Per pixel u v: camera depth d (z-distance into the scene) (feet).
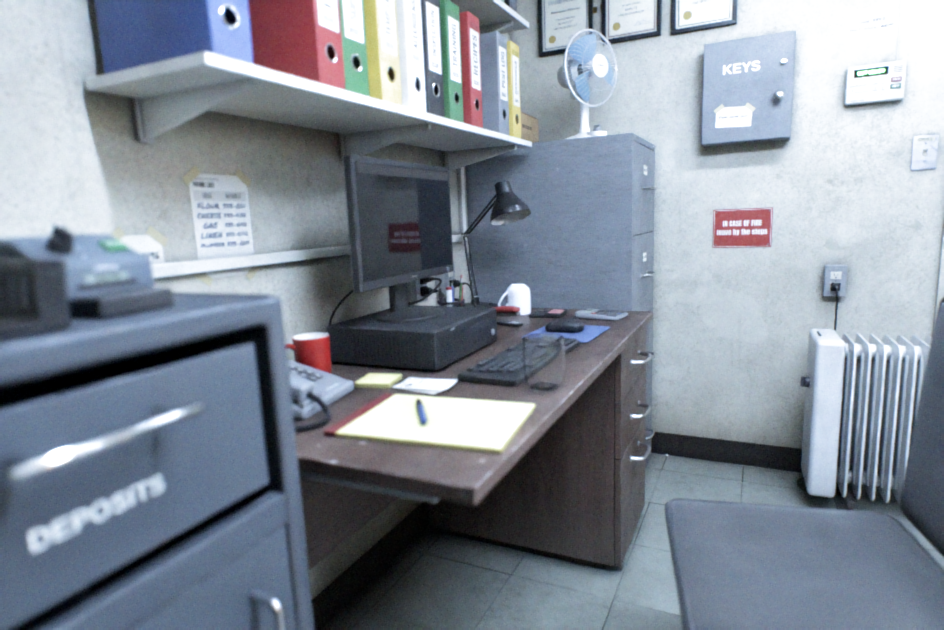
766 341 7.672
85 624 1.729
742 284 7.679
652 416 8.502
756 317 7.674
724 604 2.957
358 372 4.381
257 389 2.312
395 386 3.928
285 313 4.623
